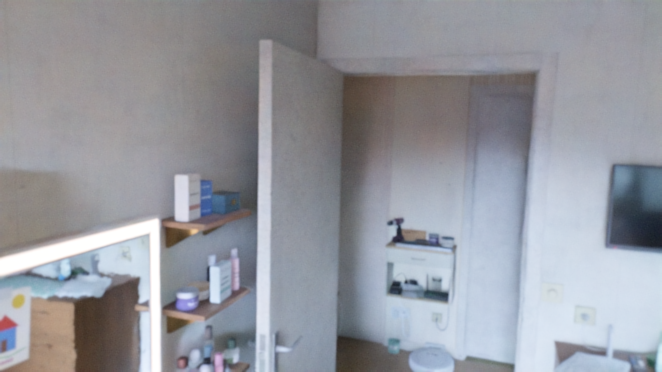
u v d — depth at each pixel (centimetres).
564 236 212.7
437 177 386.0
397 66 227.5
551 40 206.7
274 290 163.6
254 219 191.3
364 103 399.4
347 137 407.1
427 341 402.2
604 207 206.6
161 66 135.4
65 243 105.1
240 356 188.0
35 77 100.5
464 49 218.3
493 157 376.5
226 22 164.3
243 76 176.8
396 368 375.9
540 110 209.6
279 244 165.6
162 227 140.0
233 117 172.1
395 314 404.0
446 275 391.5
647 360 196.9
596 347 210.9
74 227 111.6
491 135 375.4
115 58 119.8
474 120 371.4
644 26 195.8
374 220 406.7
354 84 400.6
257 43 184.9
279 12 200.6
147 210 133.7
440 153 383.4
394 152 395.2
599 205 207.1
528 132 366.7
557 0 204.6
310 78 187.6
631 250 194.8
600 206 207.0
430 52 223.2
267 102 152.3
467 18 216.6
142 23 127.7
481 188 381.7
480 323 392.6
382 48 230.2
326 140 213.5
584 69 203.9
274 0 195.8
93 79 114.0
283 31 205.1
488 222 382.6
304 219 190.1
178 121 143.7
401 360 388.9
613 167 194.0
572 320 215.1
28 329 98.2
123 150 124.0
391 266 396.1
